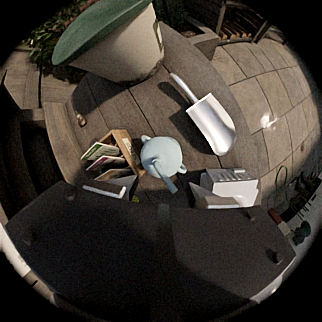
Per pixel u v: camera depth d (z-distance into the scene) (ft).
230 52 1.940
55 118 0.825
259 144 2.667
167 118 0.759
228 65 2.211
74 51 0.175
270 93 1.907
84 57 0.252
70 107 0.992
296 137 1.755
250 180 0.480
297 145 1.797
